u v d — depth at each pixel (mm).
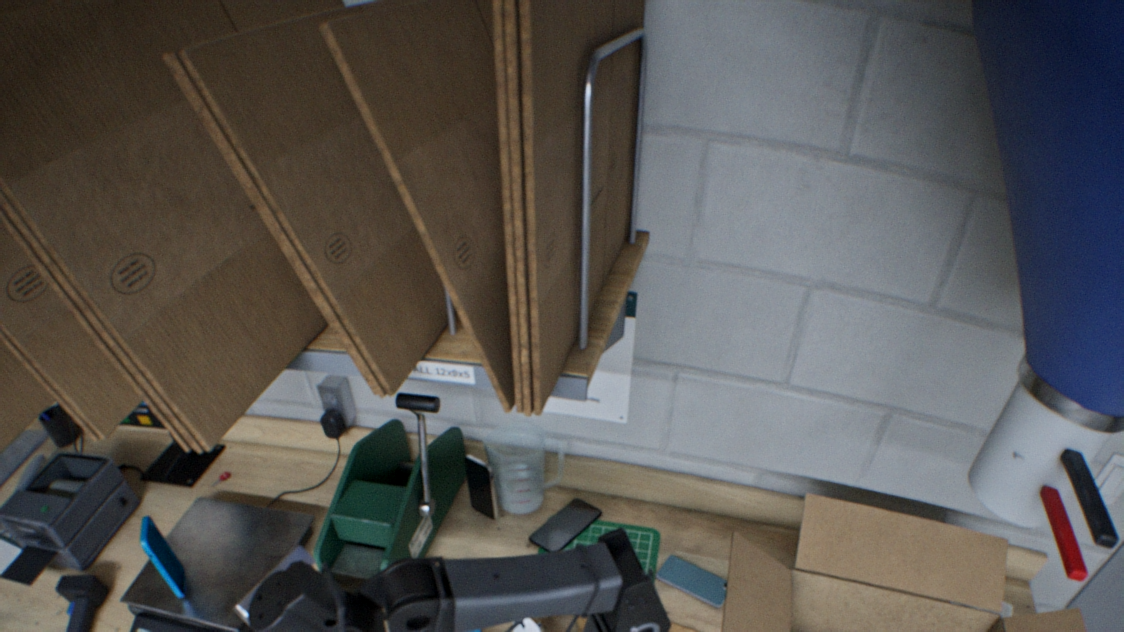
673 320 1042
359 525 1116
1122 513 1063
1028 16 292
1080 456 540
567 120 473
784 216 851
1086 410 507
